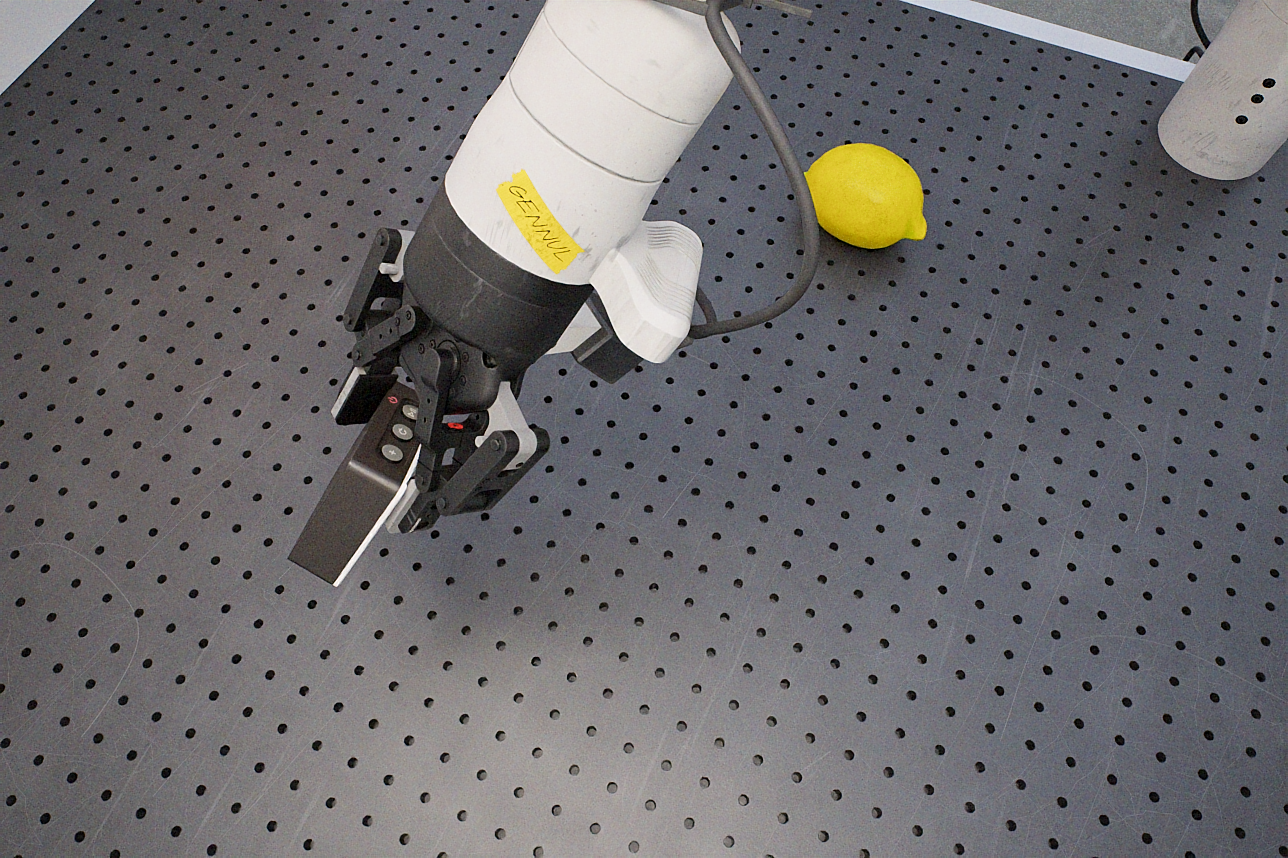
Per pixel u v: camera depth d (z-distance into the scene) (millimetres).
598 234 345
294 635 599
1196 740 570
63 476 644
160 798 553
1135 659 592
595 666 589
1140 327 702
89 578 612
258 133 784
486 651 592
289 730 571
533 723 573
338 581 460
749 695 581
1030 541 627
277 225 741
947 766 563
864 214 682
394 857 540
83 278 719
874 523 632
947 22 846
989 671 588
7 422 663
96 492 639
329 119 791
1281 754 567
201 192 756
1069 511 636
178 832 554
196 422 663
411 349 421
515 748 566
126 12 847
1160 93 809
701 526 630
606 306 364
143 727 571
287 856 540
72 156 772
